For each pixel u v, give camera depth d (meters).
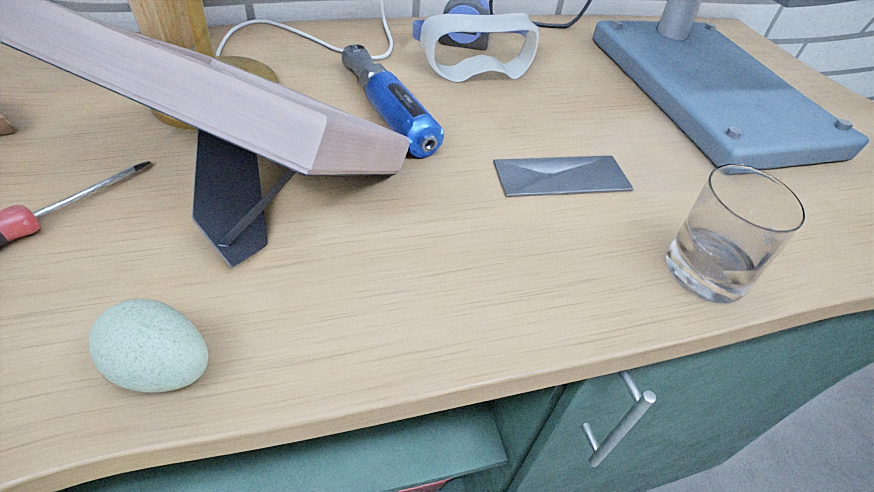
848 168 0.598
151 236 0.422
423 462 0.697
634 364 0.401
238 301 0.385
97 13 0.655
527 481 0.700
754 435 0.954
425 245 0.443
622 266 0.447
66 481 0.302
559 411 0.547
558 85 0.666
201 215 0.394
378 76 0.557
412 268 0.423
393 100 0.529
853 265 0.475
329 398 0.338
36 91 0.558
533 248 0.452
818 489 1.188
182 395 0.328
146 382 0.297
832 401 1.359
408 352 0.367
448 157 0.536
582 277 0.433
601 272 0.439
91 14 0.654
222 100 0.316
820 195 0.552
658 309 0.416
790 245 0.487
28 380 0.325
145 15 0.573
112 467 0.306
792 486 1.185
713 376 0.584
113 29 0.340
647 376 0.517
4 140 0.493
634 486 0.967
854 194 0.560
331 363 0.356
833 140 0.574
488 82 0.655
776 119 0.594
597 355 0.380
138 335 0.294
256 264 0.412
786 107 0.620
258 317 0.377
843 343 0.648
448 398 0.355
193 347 0.311
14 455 0.295
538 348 0.379
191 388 0.333
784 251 0.480
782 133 0.572
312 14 0.739
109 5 0.652
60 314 0.360
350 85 0.620
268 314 0.379
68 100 0.552
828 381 0.789
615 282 0.433
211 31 0.693
